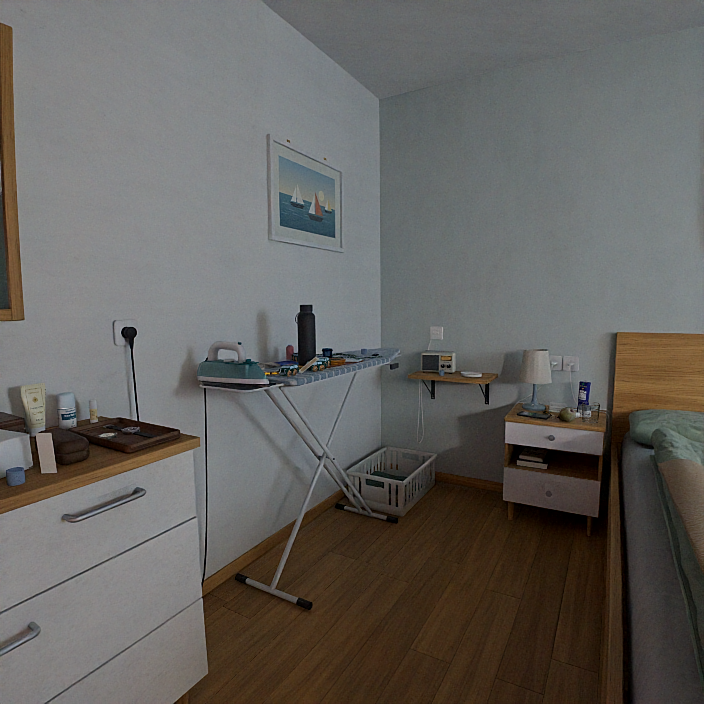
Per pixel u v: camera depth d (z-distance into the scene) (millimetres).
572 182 2329
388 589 1758
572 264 2369
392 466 2940
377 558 1983
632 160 2181
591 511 2068
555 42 2171
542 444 2156
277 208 2015
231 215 1785
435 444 2863
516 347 2557
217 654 1416
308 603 1636
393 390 2978
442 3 1889
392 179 2841
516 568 1881
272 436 2066
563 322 2419
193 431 1666
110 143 1333
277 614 1614
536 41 2167
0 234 1083
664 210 2134
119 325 1381
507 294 2555
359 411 2779
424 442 2900
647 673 761
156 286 1503
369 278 2819
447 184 2667
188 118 1577
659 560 1066
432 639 1479
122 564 962
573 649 1409
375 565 1928
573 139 2305
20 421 1007
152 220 1476
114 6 1308
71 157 1235
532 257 2468
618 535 1368
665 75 2069
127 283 1409
